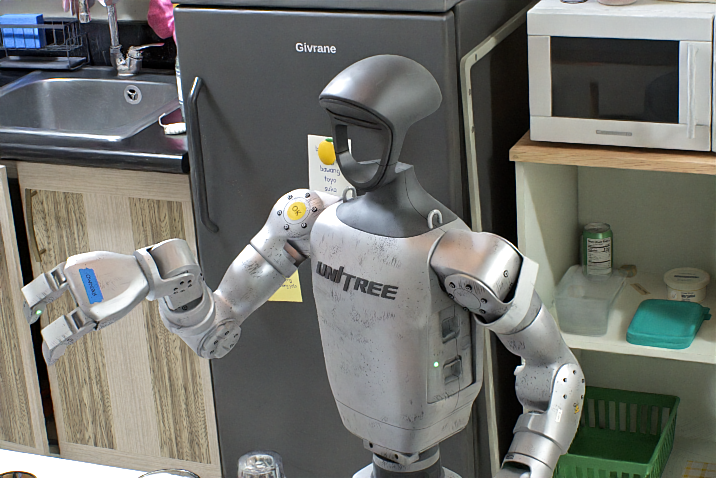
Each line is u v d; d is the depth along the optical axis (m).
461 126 2.858
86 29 3.719
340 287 1.906
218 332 1.961
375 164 1.899
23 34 3.689
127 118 3.604
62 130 3.242
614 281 3.328
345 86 1.810
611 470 3.172
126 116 3.604
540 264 3.131
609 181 3.318
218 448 3.308
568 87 2.899
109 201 3.185
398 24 2.760
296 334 3.080
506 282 1.812
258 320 3.103
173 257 1.806
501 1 3.001
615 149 2.917
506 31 3.006
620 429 3.521
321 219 1.952
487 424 3.143
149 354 3.288
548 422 1.870
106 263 1.783
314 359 3.085
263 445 3.210
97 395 3.383
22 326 3.335
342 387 1.980
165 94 3.541
